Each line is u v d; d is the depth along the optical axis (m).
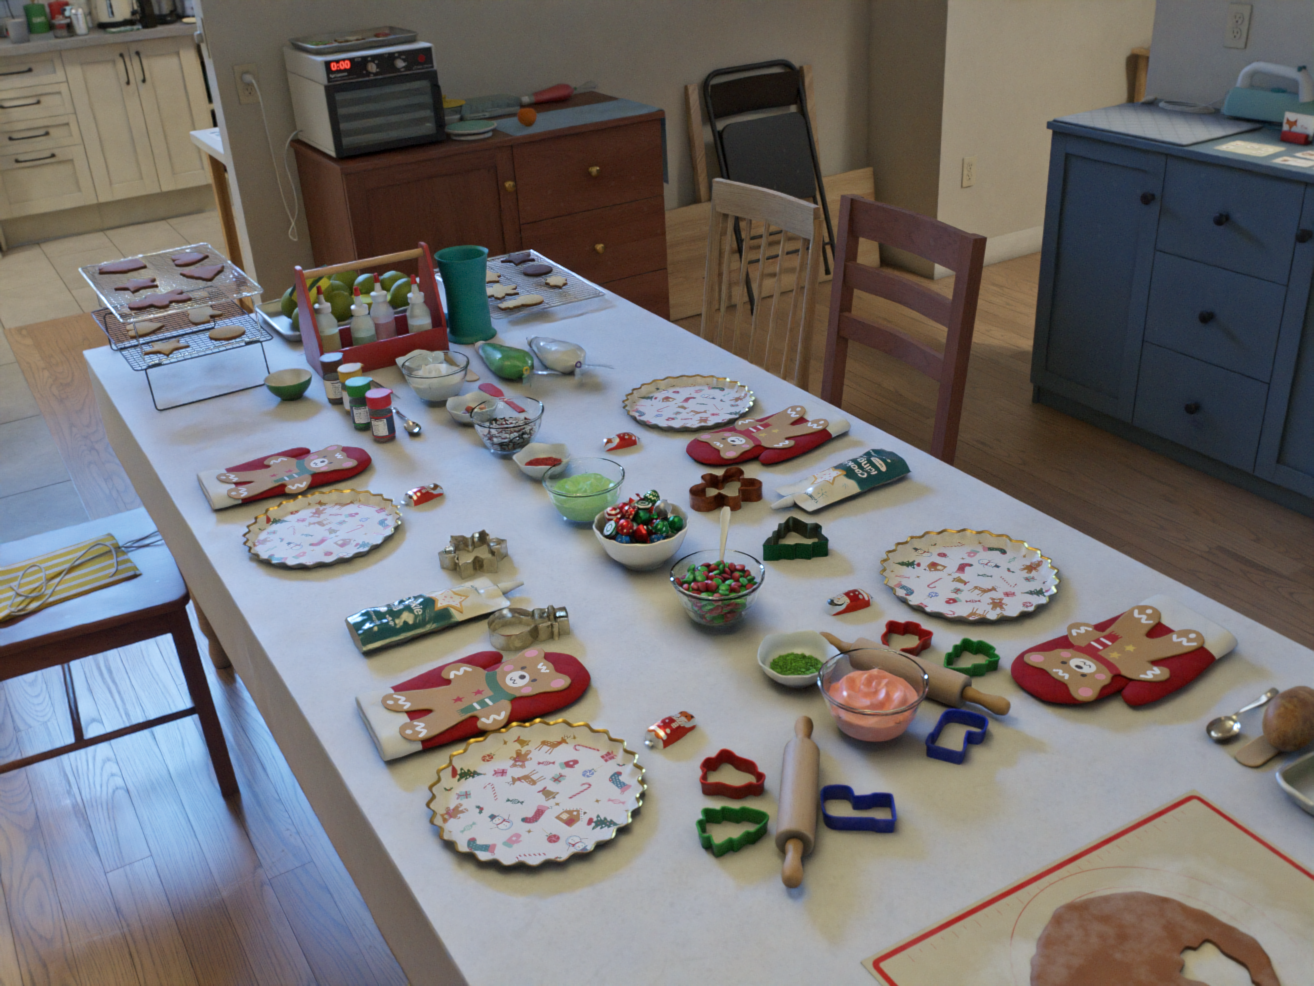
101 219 6.359
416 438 2.156
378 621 1.604
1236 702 1.421
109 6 6.133
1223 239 3.221
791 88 4.848
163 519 2.203
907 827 1.273
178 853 2.393
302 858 2.364
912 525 1.808
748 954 1.142
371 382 2.373
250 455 2.131
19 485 3.835
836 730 1.414
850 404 4.045
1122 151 3.409
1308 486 3.212
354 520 1.907
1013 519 1.809
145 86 6.179
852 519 1.833
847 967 1.123
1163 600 1.560
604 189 4.101
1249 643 1.517
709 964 1.134
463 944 1.169
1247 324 3.231
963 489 1.895
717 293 4.864
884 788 1.326
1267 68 3.374
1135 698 1.414
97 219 6.350
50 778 2.607
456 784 1.366
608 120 4.005
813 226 2.875
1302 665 1.474
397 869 1.264
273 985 2.105
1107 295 3.599
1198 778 1.315
